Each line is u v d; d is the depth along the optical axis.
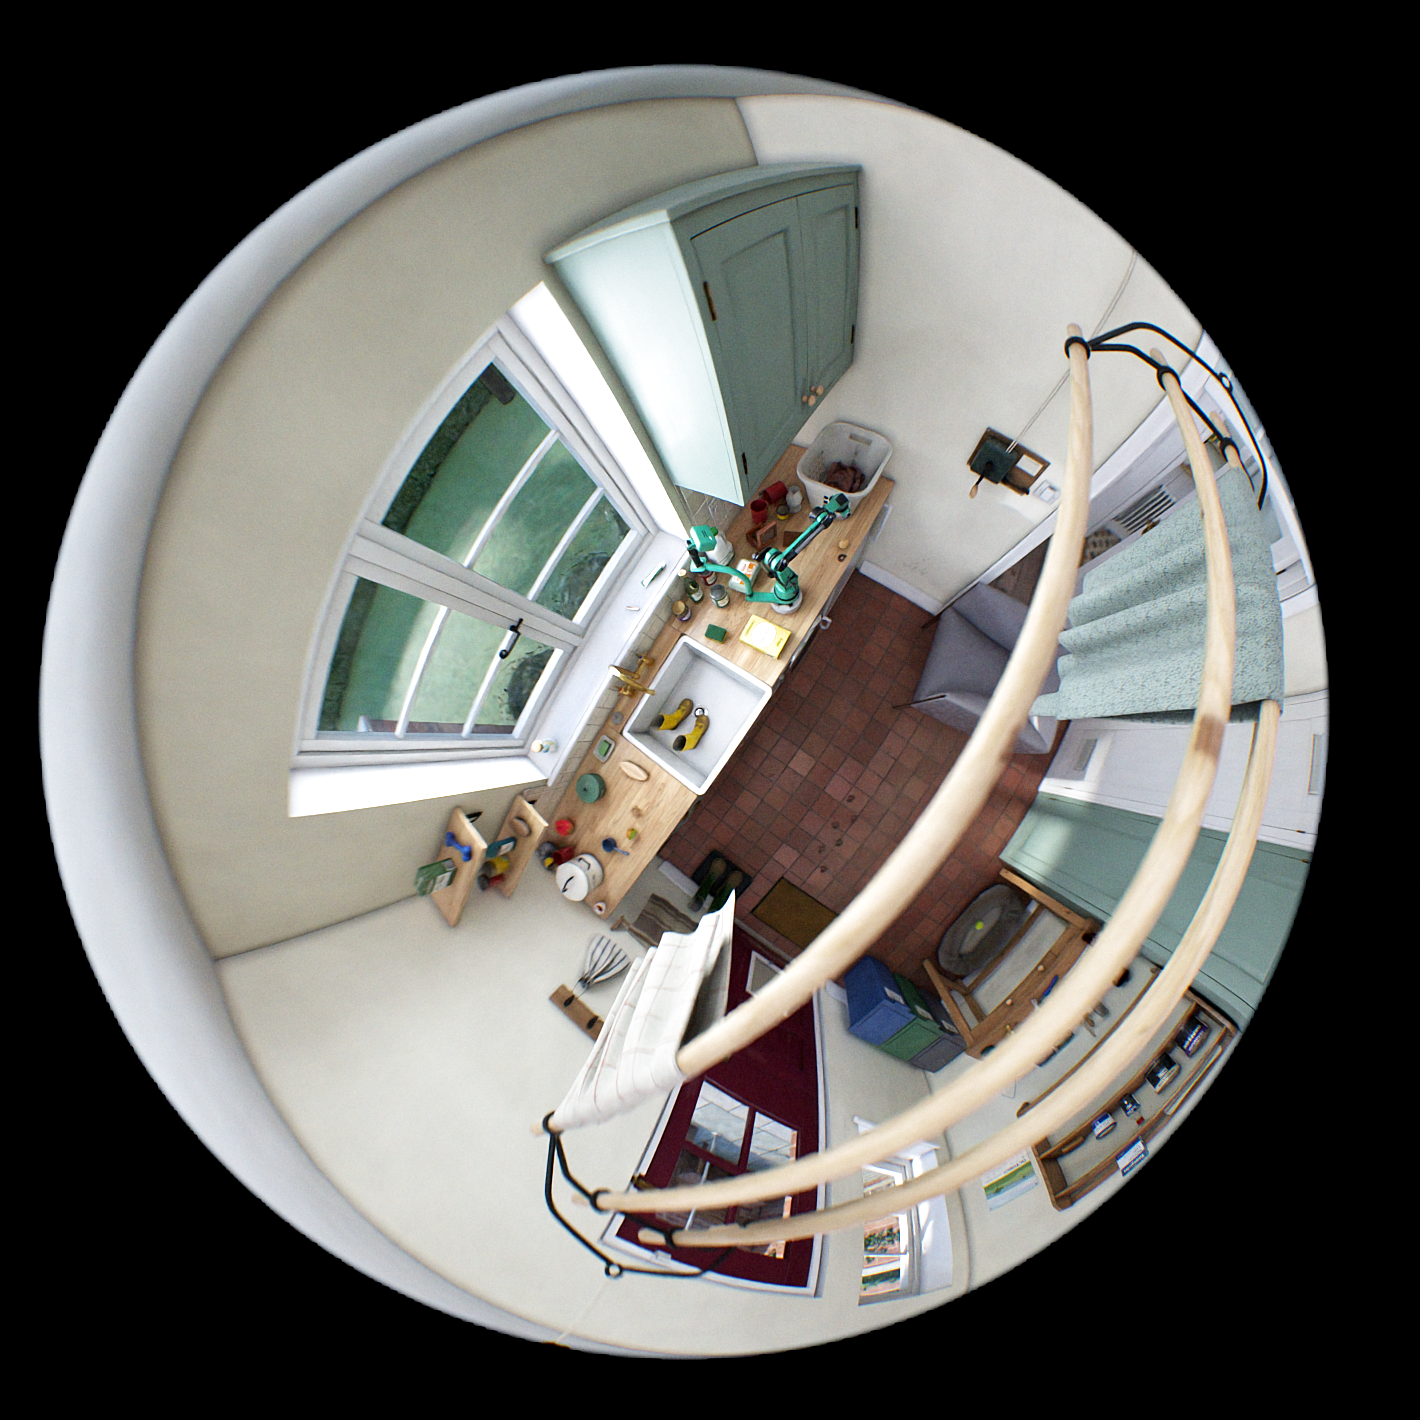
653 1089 0.169
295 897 0.437
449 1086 0.422
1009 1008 0.773
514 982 0.868
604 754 1.457
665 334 0.352
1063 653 0.941
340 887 0.578
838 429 0.998
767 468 0.763
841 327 0.521
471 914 1.010
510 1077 0.548
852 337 0.582
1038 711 0.337
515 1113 0.450
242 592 0.205
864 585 1.938
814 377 0.615
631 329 0.359
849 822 1.874
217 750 0.226
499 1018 0.711
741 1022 0.160
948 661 1.349
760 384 0.504
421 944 0.763
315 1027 0.299
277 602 0.265
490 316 0.251
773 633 1.217
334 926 0.576
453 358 0.268
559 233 0.180
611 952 1.190
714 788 2.196
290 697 0.343
